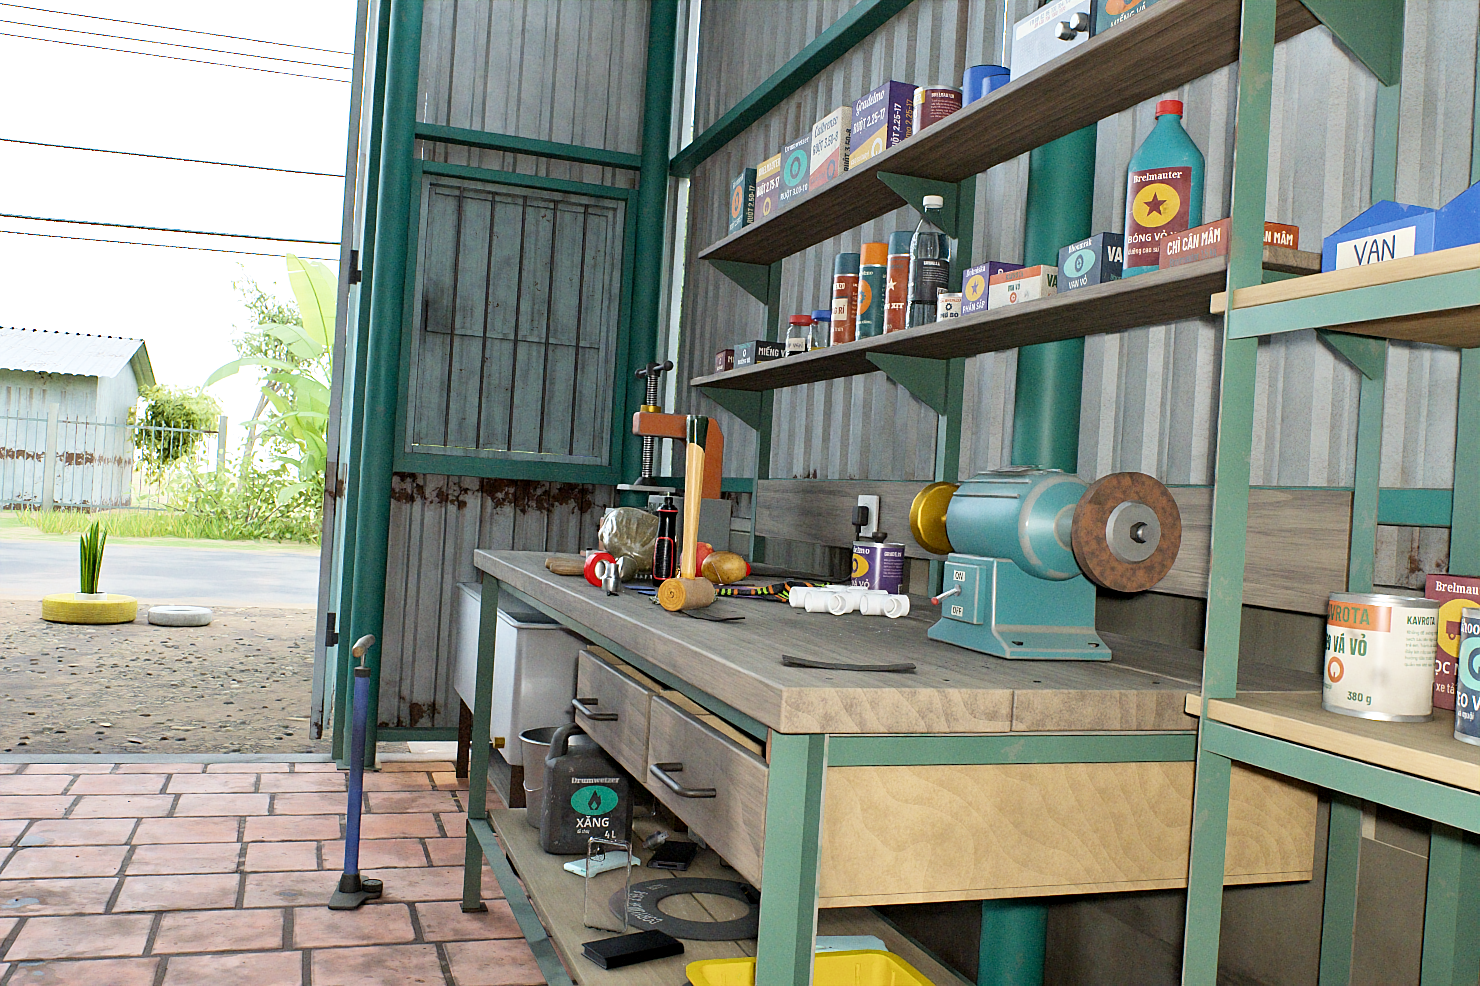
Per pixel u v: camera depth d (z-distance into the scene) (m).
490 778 3.819
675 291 4.850
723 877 2.547
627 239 4.707
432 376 4.580
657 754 1.500
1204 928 1.106
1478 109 1.236
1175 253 1.459
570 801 2.629
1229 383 1.103
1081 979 2.040
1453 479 1.522
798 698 1.087
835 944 2.156
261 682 5.949
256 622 8.254
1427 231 0.986
